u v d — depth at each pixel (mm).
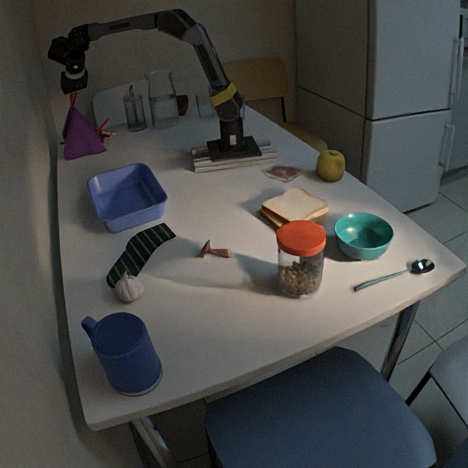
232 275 742
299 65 2024
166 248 819
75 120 1191
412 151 1840
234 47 1893
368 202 914
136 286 683
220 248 809
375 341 1453
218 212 915
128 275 750
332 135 1964
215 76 971
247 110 1476
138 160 1177
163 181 1054
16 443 293
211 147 1121
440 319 1498
